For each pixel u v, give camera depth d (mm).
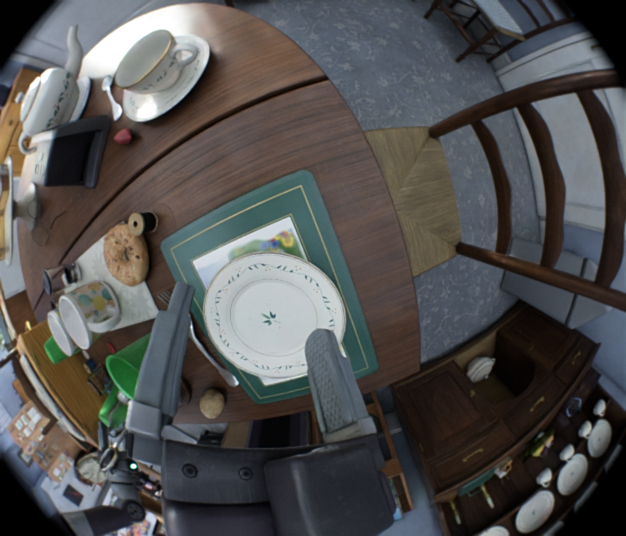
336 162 215
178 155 205
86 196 206
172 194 217
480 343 1061
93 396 272
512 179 893
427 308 1091
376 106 817
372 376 290
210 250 231
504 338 961
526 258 855
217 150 207
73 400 205
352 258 242
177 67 144
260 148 209
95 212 214
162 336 71
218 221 223
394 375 292
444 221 513
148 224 203
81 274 235
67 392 199
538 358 645
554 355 564
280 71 183
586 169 359
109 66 141
